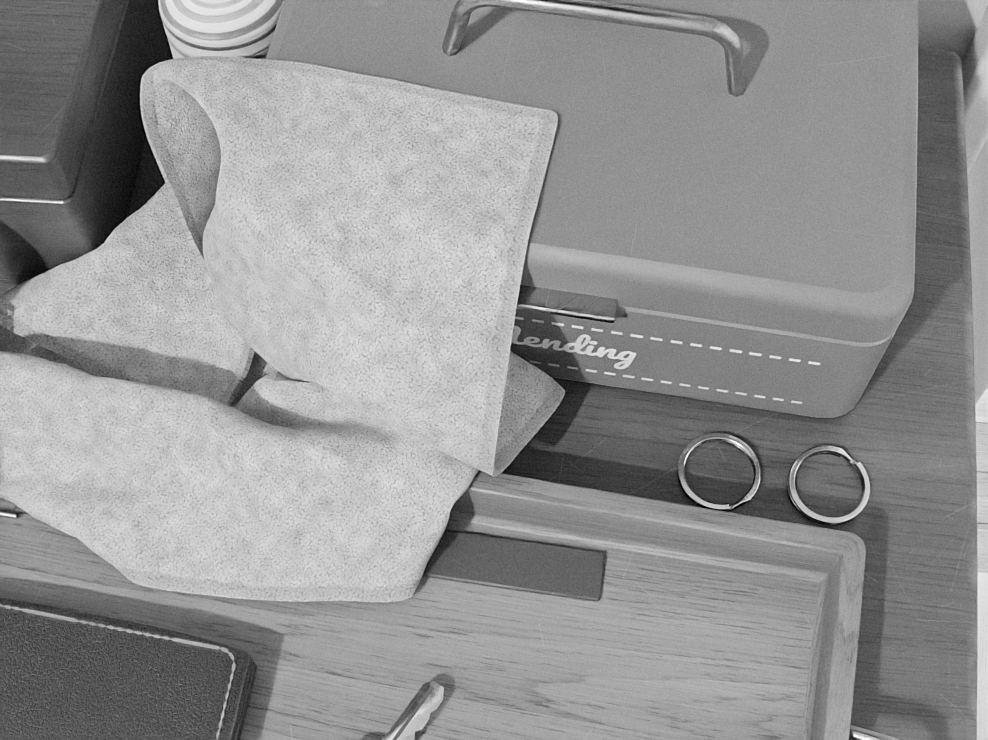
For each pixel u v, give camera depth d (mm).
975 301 802
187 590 475
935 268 550
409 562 471
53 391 479
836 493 506
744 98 480
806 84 484
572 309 461
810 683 468
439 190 458
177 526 480
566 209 459
